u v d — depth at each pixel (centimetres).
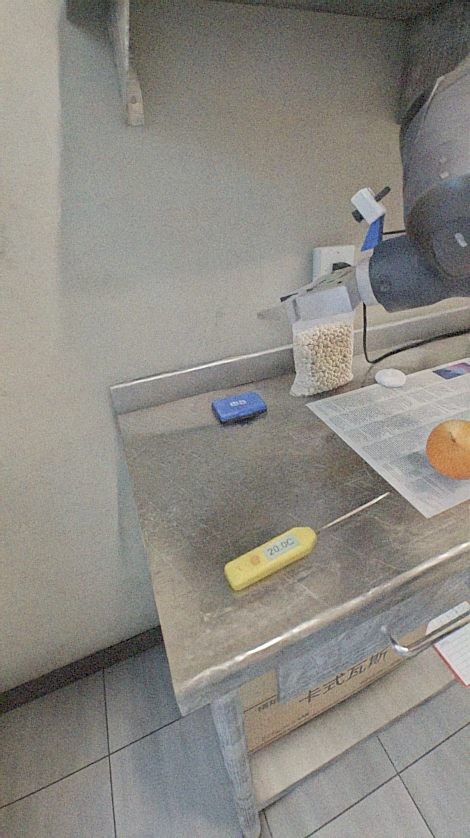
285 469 54.7
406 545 42.4
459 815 75.7
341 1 52.5
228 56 53.9
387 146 69.7
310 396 72.0
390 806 77.7
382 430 61.5
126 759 86.4
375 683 78.9
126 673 102.0
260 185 63.8
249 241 67.4
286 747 70.7
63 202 53.9
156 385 70.1
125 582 92.3
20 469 68.9
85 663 98.8
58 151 51.1
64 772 84.8
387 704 75.6
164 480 53.9
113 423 72.4
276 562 39.9
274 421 65.4
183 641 34.7
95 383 67.6
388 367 80.8
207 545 43.9
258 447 59.4
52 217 54.1
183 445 60.8
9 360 60.2
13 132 48.4
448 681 78.5
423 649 42.0
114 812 78.8
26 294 57.1
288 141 62.4
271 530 45.3
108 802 80.2
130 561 89.9
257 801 64.5
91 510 79.1
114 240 58.7
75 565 83.8
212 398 73.3
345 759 84.6
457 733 87.4
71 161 52.1
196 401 72.6
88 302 61.2
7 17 43.6
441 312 92.2
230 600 38.0
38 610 85.3
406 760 83.8
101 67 49.0
